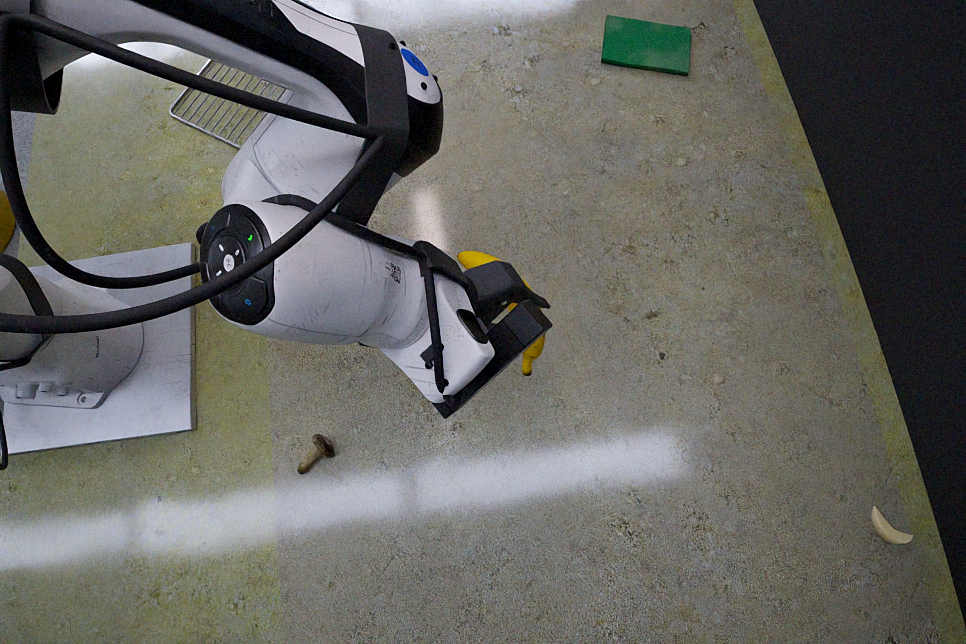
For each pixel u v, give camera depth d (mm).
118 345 714
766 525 704
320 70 295
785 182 845
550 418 742
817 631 668
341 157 337
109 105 882
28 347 589
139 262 788
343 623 670
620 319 781
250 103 264
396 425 739
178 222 822
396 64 323
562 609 676
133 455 726
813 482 719
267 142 347
